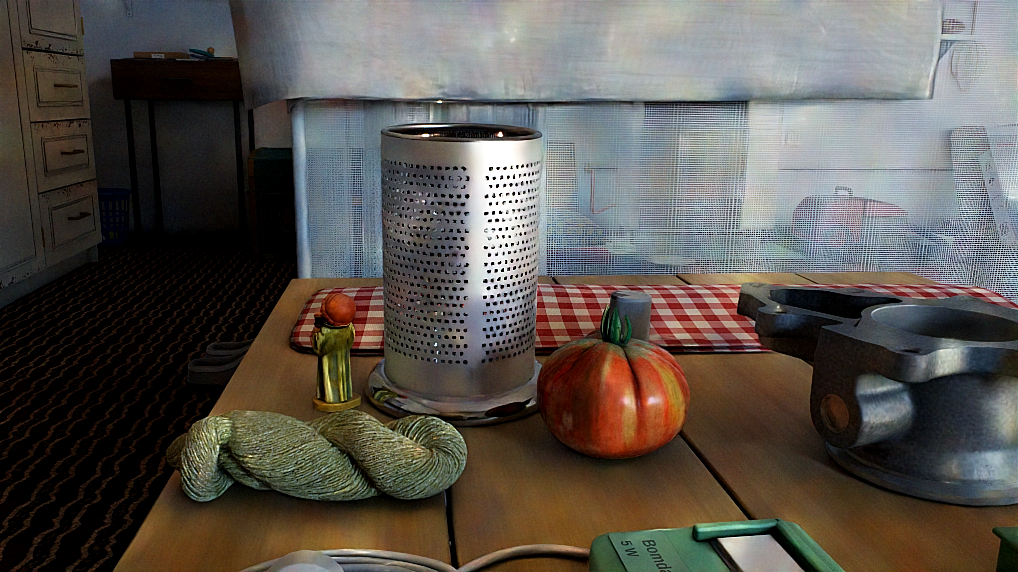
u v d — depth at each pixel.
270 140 3.731
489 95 1.075
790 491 0.433
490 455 0.471
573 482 0.439
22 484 1.354
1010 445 0.426
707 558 0.311
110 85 3.601
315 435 0.411
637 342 0.473
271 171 3.164
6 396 1.744
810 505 0.419
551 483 0.438
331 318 0.515
